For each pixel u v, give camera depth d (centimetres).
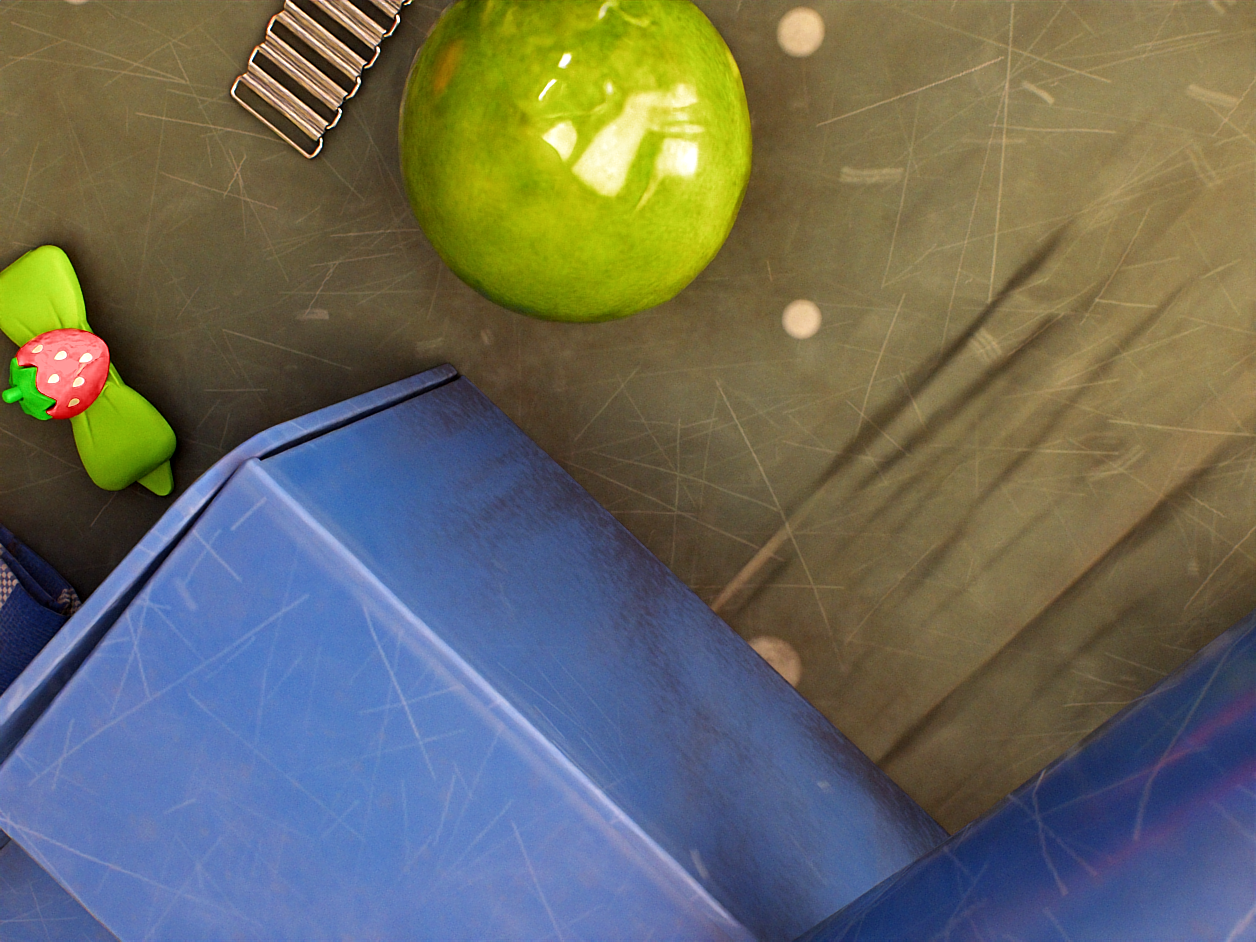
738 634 22.3
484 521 17.9
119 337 23.7
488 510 18.3
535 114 14.7
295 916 15.5
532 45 14.9
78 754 15.7
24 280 22.9
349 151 21.9
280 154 22.2
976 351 20.4
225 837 15.5
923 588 21.4
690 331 21.3
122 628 15.1
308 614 14.5
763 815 17.0
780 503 21.7
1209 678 10.7
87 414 23.3
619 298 16.7
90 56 22.6
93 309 23.7
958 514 21.0
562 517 20.3
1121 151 19.3
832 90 20.0
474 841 14.7
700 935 14.4
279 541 14.4
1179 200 19.3
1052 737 21.5
